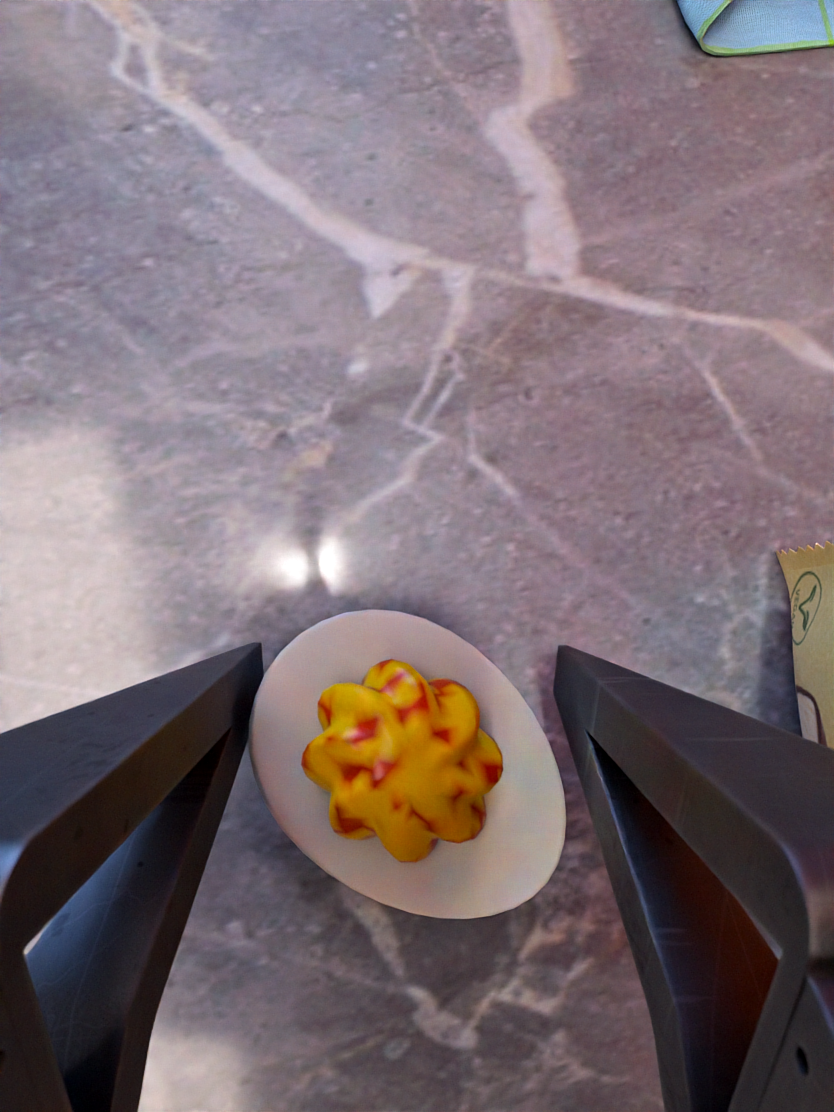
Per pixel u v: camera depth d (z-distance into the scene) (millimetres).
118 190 157
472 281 165
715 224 173
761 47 177
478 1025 152
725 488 168
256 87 163
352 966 150
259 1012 147
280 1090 146
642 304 169
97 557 151
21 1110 72
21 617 148
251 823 150
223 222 159
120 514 152
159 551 152
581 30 173
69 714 102
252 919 148
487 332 164
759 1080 78
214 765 122
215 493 154
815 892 69
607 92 173
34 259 154
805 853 71
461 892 133
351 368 160
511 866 134
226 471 155
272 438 157
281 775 131
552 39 172
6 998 69
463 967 152
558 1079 153
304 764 126
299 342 159
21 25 158
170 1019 145
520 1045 152
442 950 152
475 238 166
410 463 160
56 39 158
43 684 147
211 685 117
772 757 92
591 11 174
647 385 168
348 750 122
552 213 168
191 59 162
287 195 162
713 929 105
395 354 161
